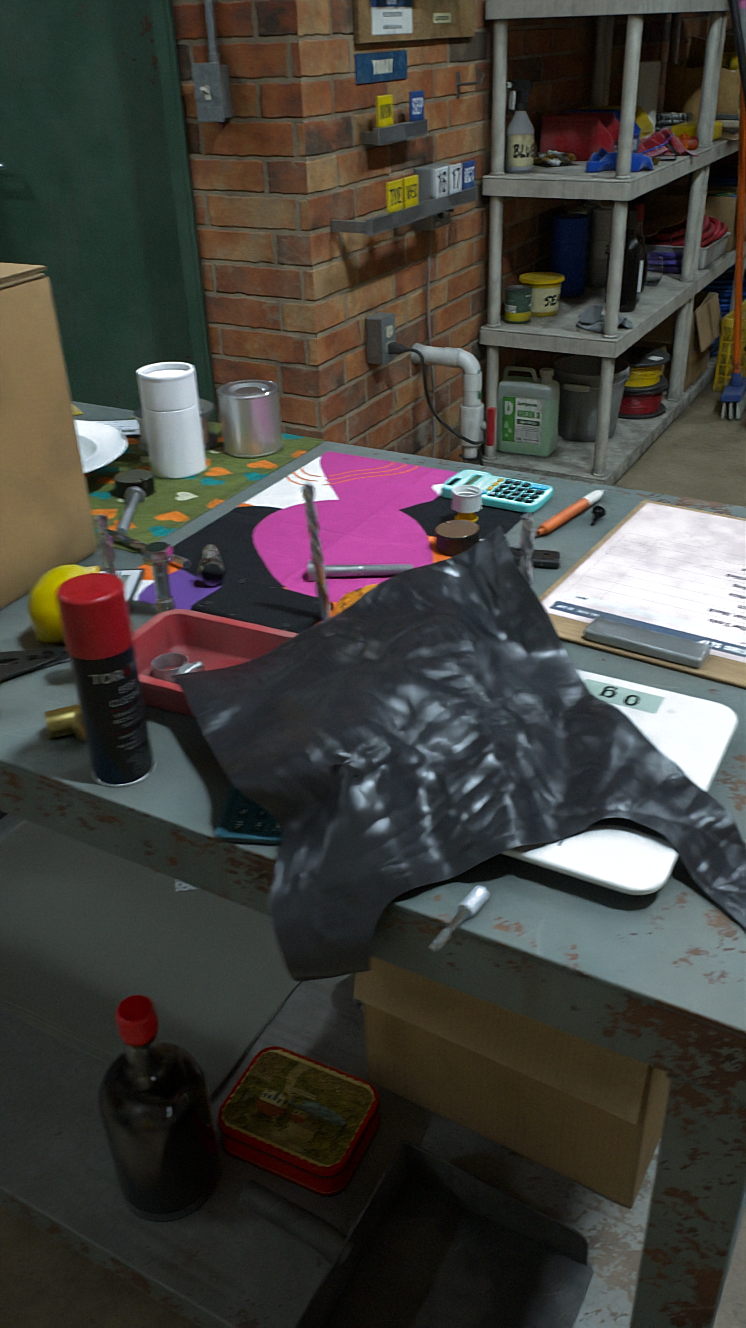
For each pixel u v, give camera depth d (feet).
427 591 2.753
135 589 3.291
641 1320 2.345
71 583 2.276
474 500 3.583
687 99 13.224
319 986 4.760
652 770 2.291
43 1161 4.062
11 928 5.103
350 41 7.786
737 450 12.172
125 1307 4.193
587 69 11.916
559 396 11.811
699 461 11.911
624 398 12.503
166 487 4.048
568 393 11.655
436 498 3.872
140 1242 3.777
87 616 2.219
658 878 2.047
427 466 4.159
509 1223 3.754
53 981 4.799
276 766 2.198
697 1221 2.097
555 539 3.537
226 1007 4.645
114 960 4.905
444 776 2.233
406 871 2.087
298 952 2.079
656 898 2.084
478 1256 3.686
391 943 2.159
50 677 2.878
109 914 5.163
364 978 3.927
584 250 11.673
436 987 3.764
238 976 4.798
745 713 2.624
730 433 12.671
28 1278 4.303
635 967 1.935
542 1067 3.620
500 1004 2.082
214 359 8.846
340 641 2.655
